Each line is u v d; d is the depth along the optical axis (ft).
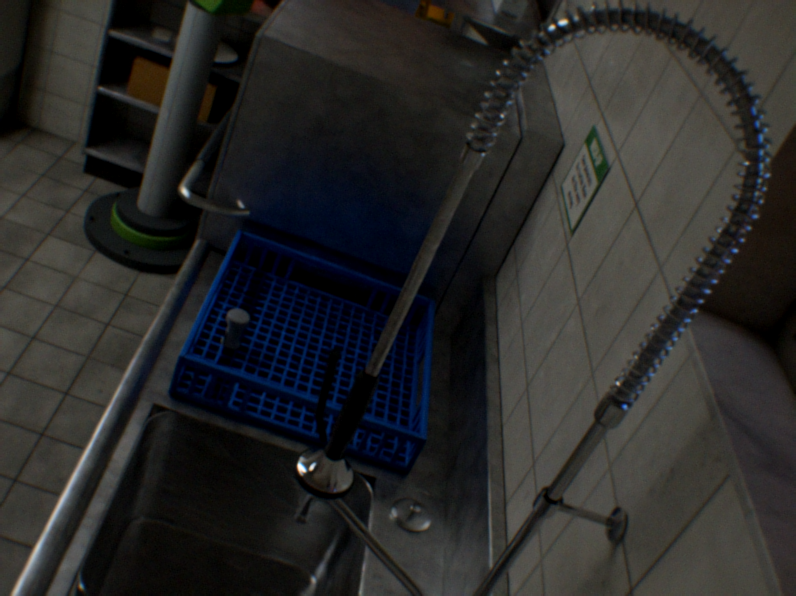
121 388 5.155
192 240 11.819
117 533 5.289
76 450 8.444
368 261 6.763
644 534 3.165
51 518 4.259
